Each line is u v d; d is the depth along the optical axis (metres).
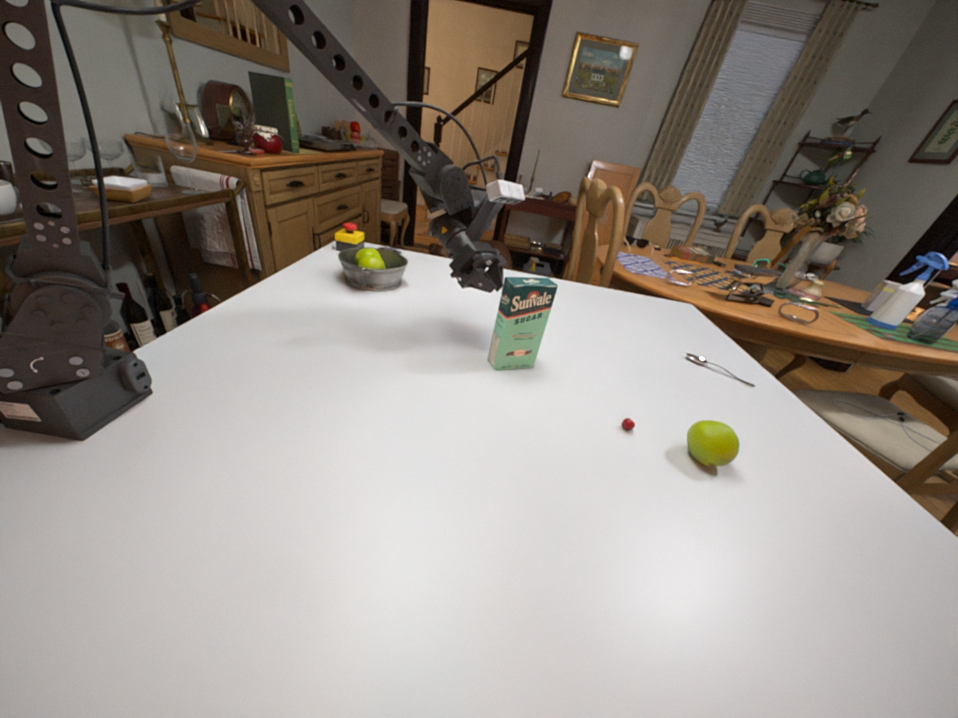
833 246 2.742
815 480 0.562
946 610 0.410
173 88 1.528
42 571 0.303
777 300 1.483
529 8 2.830
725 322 1.307
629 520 0.441
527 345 0.664
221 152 1.360
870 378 2.891
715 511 0.476
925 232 2.412
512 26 4.715
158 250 1.590
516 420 0.566
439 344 0.727
